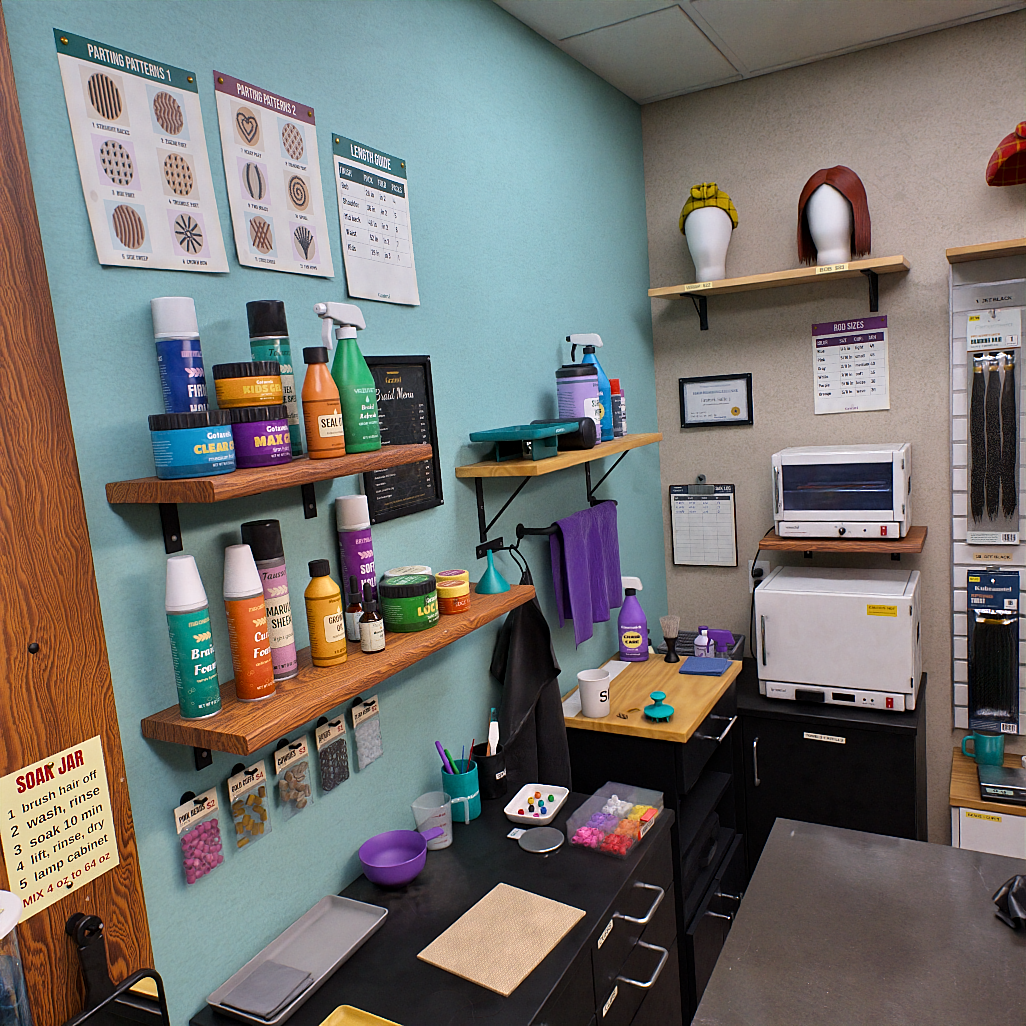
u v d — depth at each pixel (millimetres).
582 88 2414
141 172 1158
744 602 2928
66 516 1016
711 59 2445
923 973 1223
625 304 2704
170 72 1201
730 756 2461
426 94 1745
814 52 2461
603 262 2548
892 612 2322
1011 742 2606
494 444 1986
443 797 1802
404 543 1680
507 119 2039
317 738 1434
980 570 2526
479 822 1684
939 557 2614
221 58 1281
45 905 995
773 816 2523
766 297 2726
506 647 1947
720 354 2825
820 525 2502
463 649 1870
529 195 2137
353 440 1292
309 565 1302
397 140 1660
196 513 1239
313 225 1449
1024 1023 1122
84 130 1086
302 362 1430
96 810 1050
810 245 2552
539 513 2187
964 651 2607
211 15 1265
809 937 1316
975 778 2474
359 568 1476
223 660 1283
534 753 1939
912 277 2522
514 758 1929
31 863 980
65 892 1016
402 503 1657
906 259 2397
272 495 1370
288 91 1402
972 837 2375
